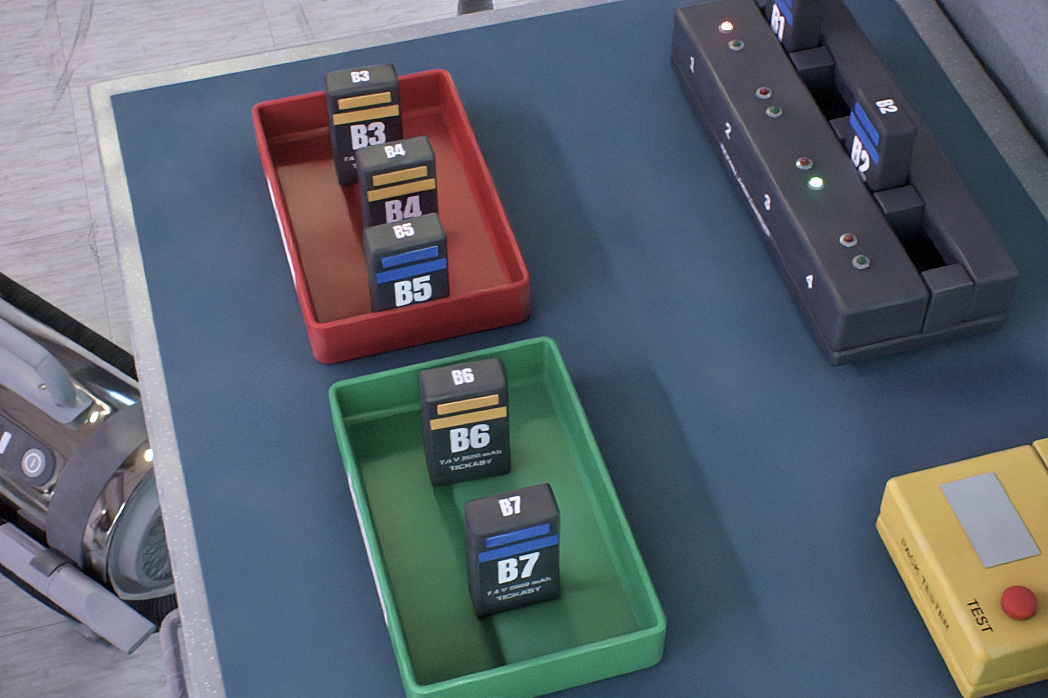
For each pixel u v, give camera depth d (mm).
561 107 1122
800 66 1058
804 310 981
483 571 826
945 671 844
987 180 1074
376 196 982
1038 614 805
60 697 1803
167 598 1712
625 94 1130
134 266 1031
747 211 1057
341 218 1049
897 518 855
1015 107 1129
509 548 818
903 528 850
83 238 2250
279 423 949
